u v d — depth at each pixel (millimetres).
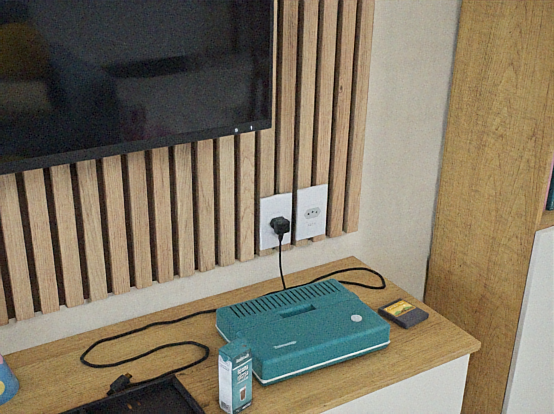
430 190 1817
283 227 1522
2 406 1228
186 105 1203
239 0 1182
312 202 1578
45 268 1320
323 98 1500
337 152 1573
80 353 1366
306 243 1625
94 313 1447
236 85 1238
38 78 1063
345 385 1294
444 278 1857
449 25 1647
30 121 1081
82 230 1344
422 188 1799
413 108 1684
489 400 1807
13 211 1250
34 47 1044
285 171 1520
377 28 1545
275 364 1266
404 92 1652
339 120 1544
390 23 1558
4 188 1227
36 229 1284
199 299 1546
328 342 1313
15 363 1336
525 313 1649
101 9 1073
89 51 1087
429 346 1406
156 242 1425
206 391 1273
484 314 1759
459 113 1693
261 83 1262
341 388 1287
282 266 1657
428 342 1418
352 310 1409
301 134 1506
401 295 1574
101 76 1111
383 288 1597
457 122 1705
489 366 1782
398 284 1886
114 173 1321
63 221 1304
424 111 1705
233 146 1431
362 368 1340
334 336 1329
